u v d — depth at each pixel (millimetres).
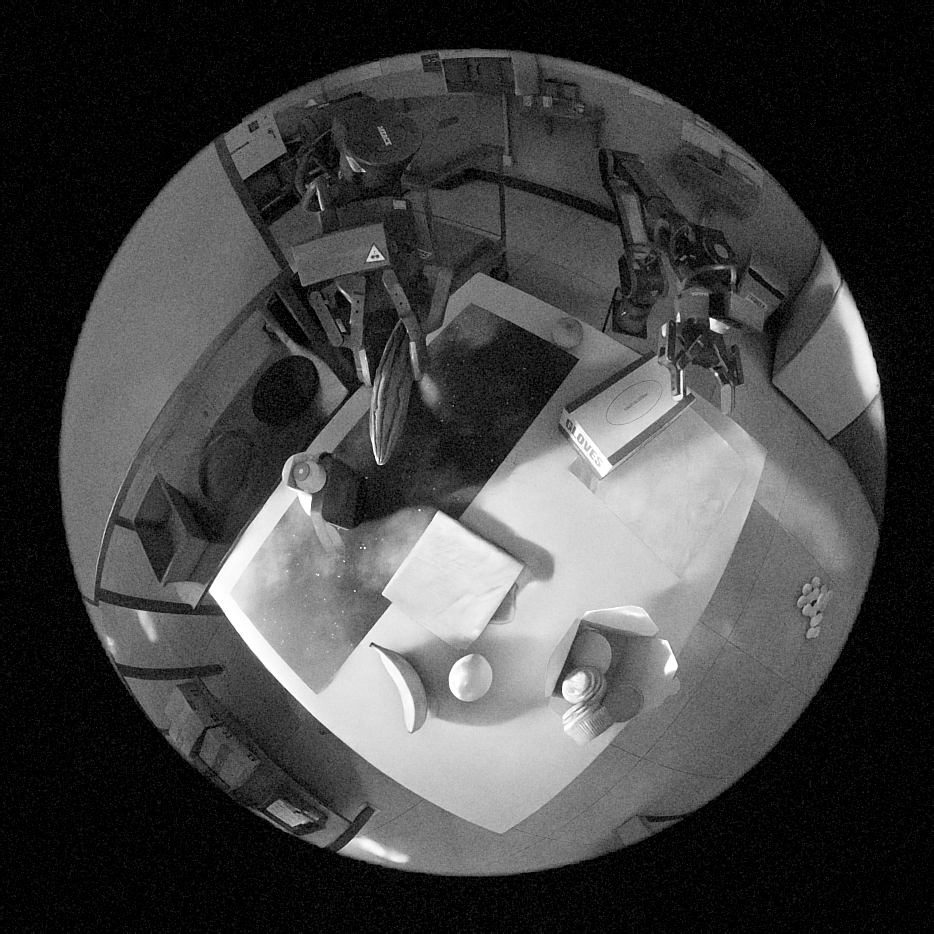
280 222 2296
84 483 405
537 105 1145
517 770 428
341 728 471
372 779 981
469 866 703
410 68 1141
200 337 603
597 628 496
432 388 669
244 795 697
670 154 1126
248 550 593
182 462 1547
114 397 443
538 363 669
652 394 542
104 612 1241
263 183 2077
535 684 484
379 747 457
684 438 595
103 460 464
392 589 549
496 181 2112
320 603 551
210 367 1756
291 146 1914
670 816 689
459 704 481
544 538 562
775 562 1125
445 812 907
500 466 609
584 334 687
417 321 296
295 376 1283
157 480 1051
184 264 451
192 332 575
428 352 699
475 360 683
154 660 1154
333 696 494
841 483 1170
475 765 438
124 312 368
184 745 706
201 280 517
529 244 1822
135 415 526
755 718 864
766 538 1169
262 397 1269
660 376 552
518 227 1891
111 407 444
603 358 665
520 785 415
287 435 1216
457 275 1354
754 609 1076
